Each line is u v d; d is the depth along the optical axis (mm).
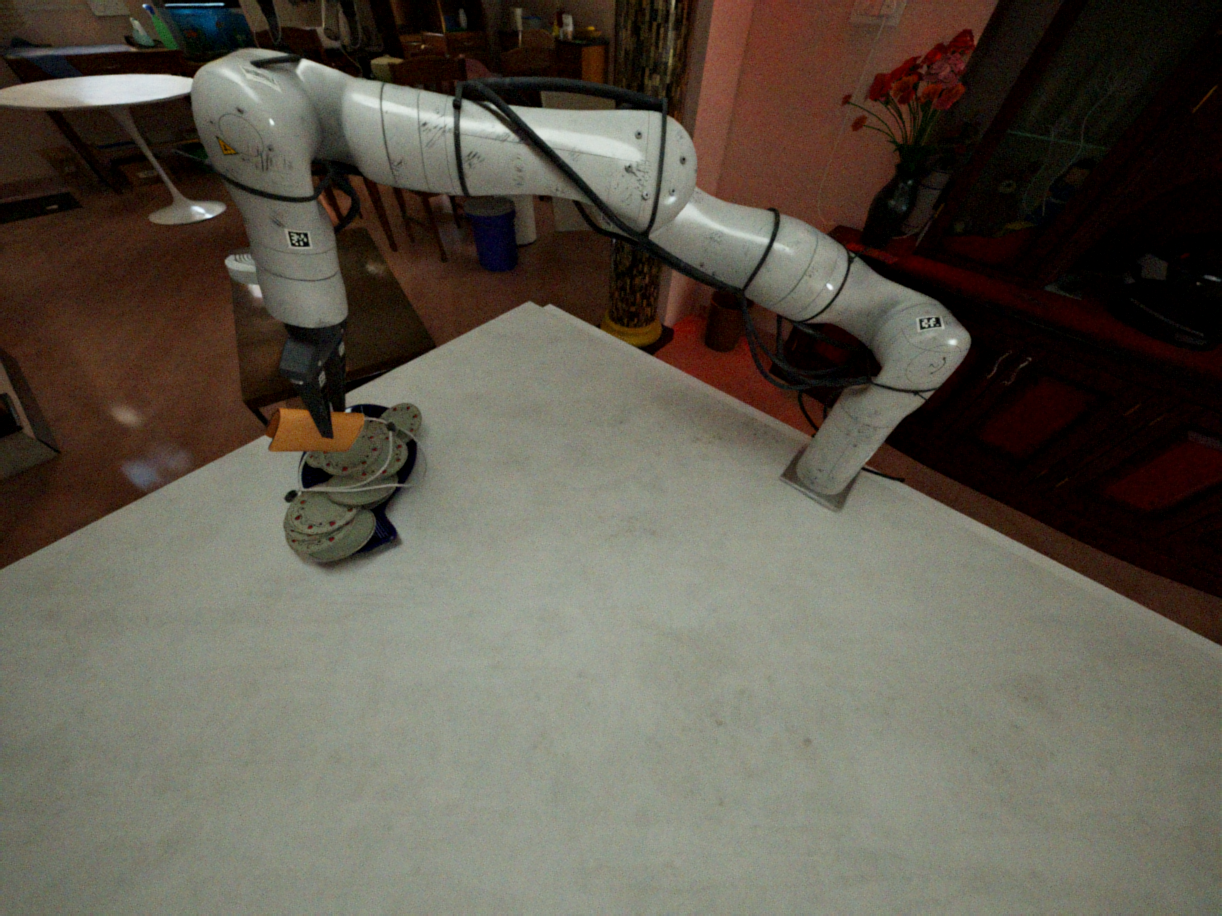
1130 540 1448
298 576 609
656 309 2062
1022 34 1332
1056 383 1330
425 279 2625
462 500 705
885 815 458
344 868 416
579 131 334
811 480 724
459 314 2380
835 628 589
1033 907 416
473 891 409
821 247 429
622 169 347
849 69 1444
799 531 690
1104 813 466
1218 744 513
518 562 636
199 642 547
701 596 612
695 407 877
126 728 484
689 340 2294
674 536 675
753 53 1586
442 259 2754
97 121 3353
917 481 1702
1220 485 1228
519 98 348
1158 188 1128
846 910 410
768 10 1489
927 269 1481
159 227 2972
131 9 3207
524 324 1056
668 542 668
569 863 425
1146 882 430
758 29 1536
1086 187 1205
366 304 1598
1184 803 474
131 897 398
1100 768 493
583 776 471
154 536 642
